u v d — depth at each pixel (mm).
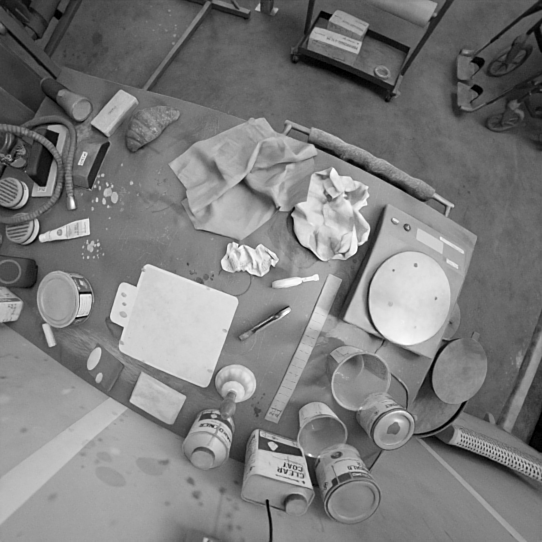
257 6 1560
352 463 457
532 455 1037
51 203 537
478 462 1087
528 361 1397
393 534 456
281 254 560
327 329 552
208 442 433
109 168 571
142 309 549
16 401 377
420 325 495
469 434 963
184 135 574
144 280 552
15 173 572
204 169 566
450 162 1499
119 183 569
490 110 1524
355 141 1501
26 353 506
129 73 1532
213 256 560
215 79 1525
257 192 548
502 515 713
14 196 529
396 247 515
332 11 1563
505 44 1552
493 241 1472
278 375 547
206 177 566
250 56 1536
